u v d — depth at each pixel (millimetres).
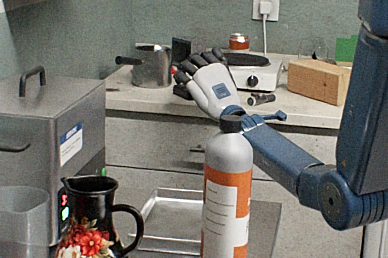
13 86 1245
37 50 1753
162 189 1375
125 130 2066
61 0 1880
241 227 1031
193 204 1364
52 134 1088
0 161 1103
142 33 2587
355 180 1323
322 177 1399
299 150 1591
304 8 2508
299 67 2181
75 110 1170
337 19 2506
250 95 2155
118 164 2094
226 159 1000
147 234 1224
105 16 2272
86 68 2136
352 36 2411
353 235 2075
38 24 1743
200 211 1334
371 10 1173
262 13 2496
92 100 1253
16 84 1260
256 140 1669
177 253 1173
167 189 1374
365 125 1267
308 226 2082
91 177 1039
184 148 2062
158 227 1254
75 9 1993
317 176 1450
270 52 2558
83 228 996
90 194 976
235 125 1018
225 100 1821
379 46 1195
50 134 1086
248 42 2463
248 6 2525
